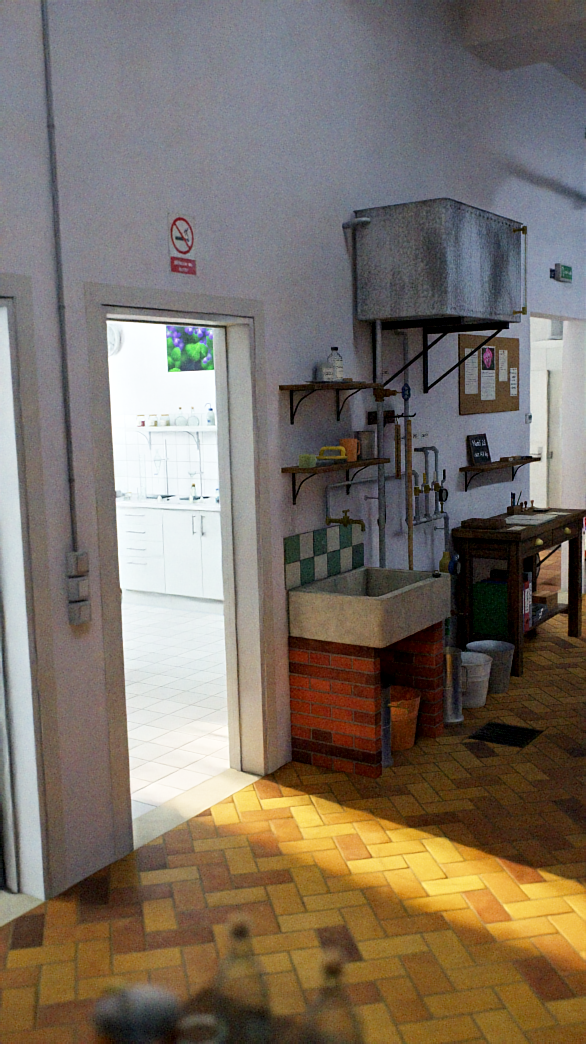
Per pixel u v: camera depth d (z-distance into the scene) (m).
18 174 3.300
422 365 5.808
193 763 4.846
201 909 3.465
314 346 4.840
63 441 3.521
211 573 8.027
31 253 3.361
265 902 3.497
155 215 3.859
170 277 3.948
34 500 3.416
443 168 5.911
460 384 6.226
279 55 4.485
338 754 4.682
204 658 6.792
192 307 4.059
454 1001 2.901
